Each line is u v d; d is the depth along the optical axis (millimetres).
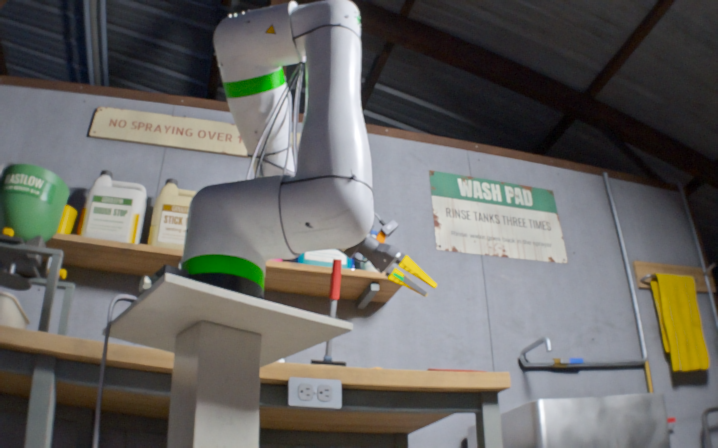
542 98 3543
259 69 1139
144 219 1953
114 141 2068
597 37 3370
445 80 3987
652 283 2388
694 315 2314
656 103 3646
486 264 2249
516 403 1985
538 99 3558
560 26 3380
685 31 3118
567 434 1464
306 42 1092
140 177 2027
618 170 4274
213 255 877
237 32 1110
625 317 2312
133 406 1462
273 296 1949
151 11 3999
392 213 2247
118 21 4131
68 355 1050
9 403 1466
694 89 3452
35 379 1021
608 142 4067
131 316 817
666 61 3366
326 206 890
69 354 1046
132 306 791
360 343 1949
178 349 862
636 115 3785
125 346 1089
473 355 2038
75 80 4818
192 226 920
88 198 1773
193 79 4545
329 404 1140
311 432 1702
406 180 2345
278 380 1154
